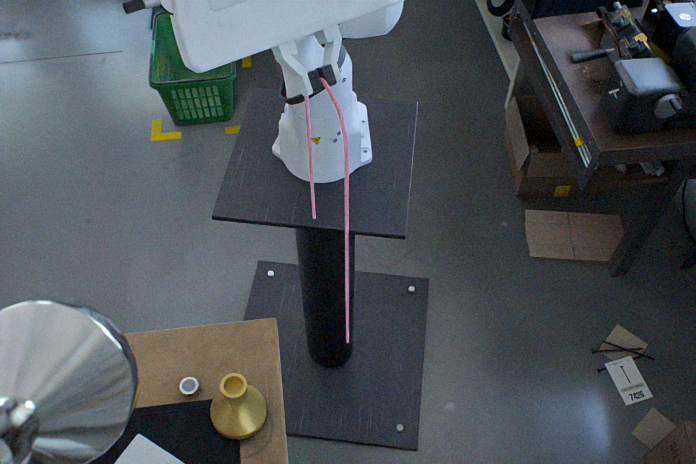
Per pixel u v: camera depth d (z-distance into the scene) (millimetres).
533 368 1804
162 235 2089
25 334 268
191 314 1913
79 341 273
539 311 1913
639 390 1758
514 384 1776
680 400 1742
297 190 1160
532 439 1683
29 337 267
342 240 1341
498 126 2382
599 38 1701
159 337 864
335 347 1706
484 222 2114
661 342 1848
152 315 1911
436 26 2748
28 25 2779
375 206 1137
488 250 2047
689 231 2081
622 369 1791
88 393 269
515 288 1962
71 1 2883
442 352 1836
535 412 1727
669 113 1399
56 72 2584
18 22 2793
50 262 2027
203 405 805
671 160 1601
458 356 1828
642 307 1919
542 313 1909
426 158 2286
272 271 1977
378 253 2042
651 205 1715
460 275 1991
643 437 1681
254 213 1129
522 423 1709
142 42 2695
